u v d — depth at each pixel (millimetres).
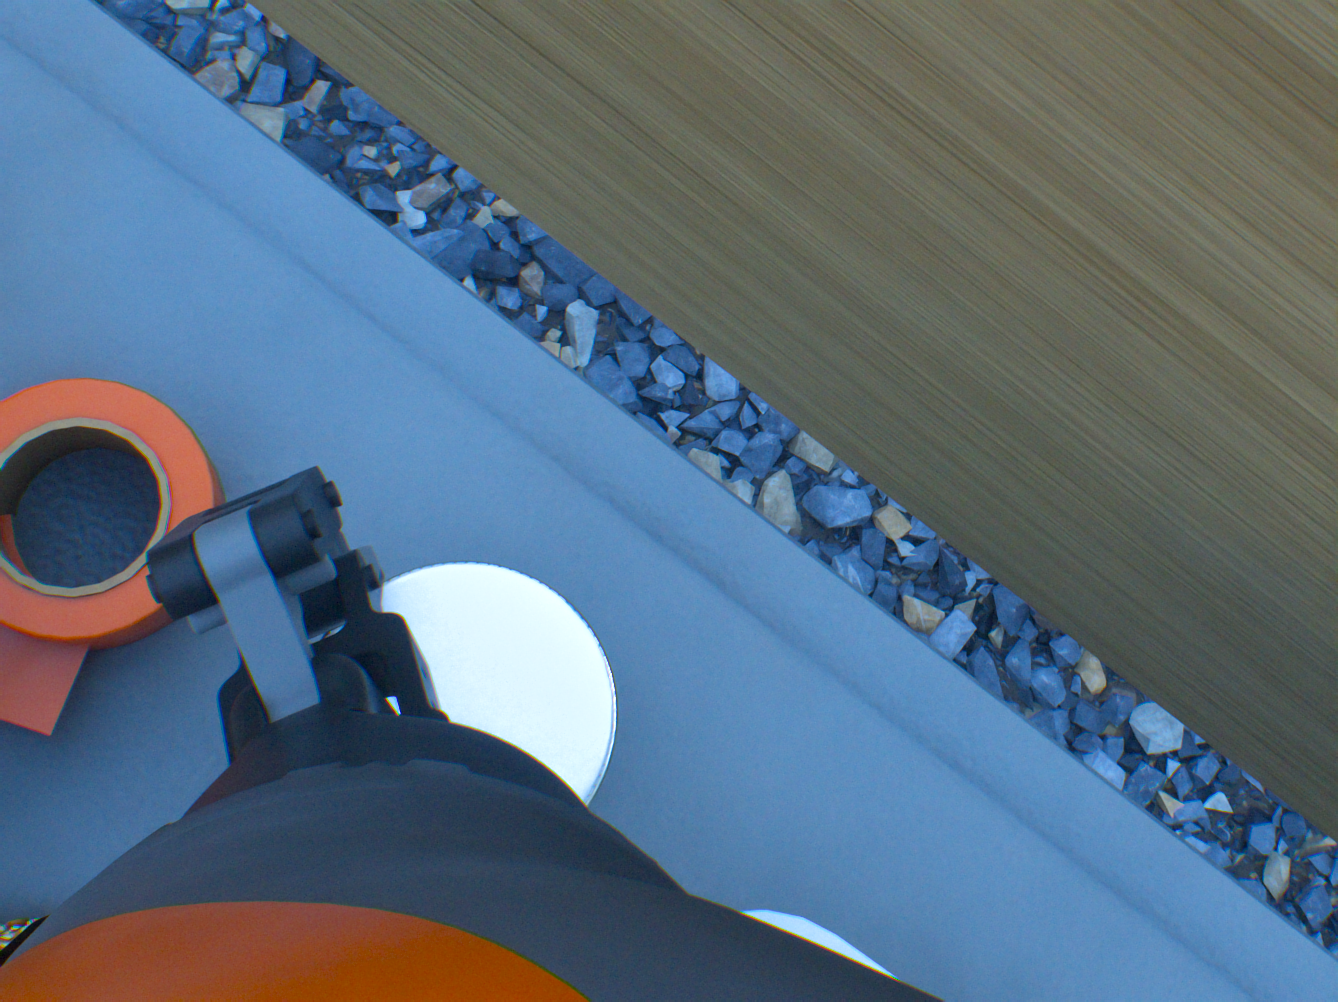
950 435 243
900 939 566
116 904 222
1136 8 141
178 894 212
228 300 567
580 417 579
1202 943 582
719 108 204
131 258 565
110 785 537
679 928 189
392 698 450
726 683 572
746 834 564
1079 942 575
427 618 455
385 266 577
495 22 224
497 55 233
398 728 342
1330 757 253
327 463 564
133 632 528
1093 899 578
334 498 414
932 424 244
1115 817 584
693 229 240
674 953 183
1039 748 585
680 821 562
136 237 566
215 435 560
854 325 232
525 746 453
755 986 182
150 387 559
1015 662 1346
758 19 181
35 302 558
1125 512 227
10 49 571
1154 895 582
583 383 583
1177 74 145
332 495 413
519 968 174
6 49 571
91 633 515
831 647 579
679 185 230
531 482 573
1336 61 131
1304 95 137
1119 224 170
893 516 1349
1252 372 177
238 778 336
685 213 237
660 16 194
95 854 533
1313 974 586
